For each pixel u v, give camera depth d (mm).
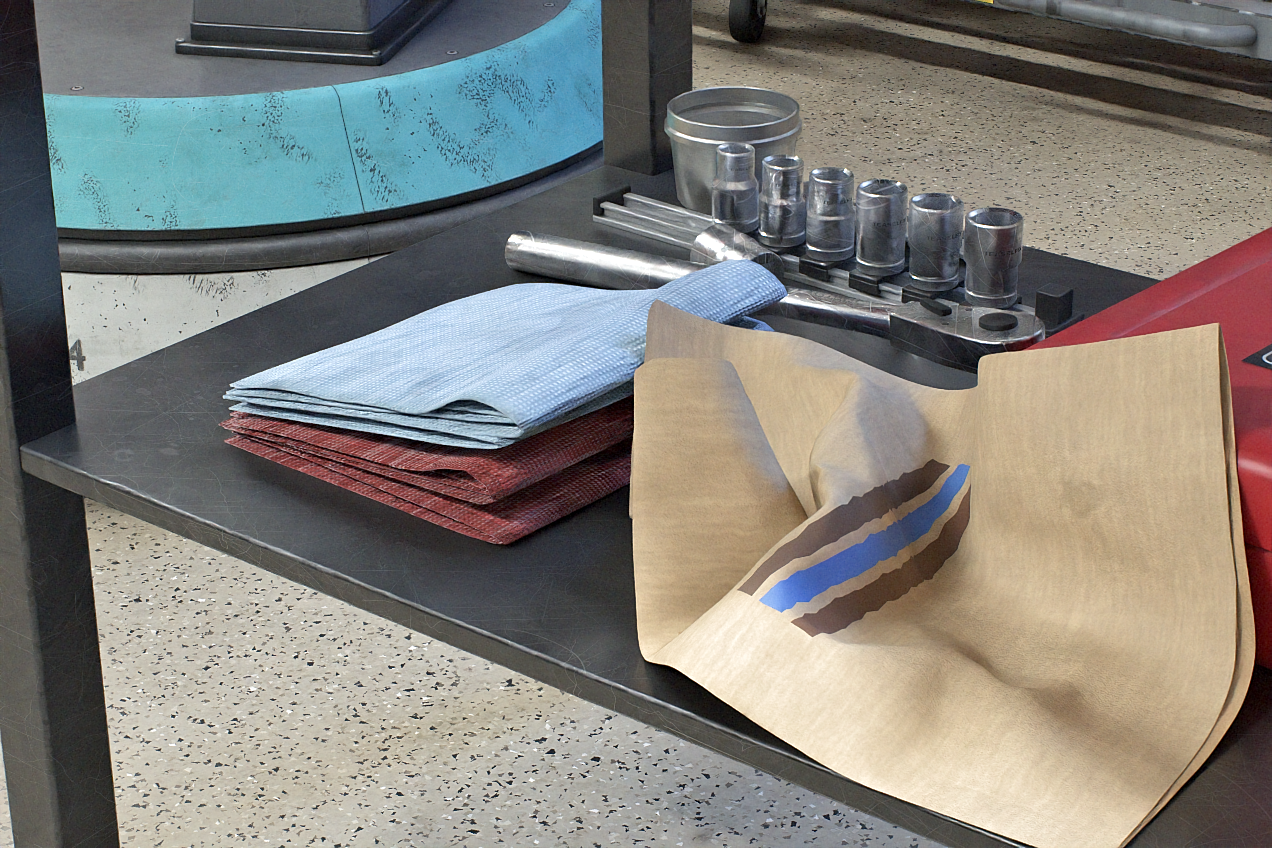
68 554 1176
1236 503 936
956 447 1065
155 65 1752
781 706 910
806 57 2636
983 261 1220
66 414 1155
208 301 1689
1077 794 880
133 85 1715
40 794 1212
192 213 1674
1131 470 959
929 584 1009
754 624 924
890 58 2631
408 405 1072
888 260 1264
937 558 1025
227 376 1202
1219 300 1062
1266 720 929
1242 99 2506
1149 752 904
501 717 1524
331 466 1103
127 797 1453
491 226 1368
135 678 1567
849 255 1287
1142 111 2477
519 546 1052
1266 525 936
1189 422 948
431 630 1009
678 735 944
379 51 1745
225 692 1552
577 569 1034
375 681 1561
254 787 1460
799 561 940
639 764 1477
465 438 1057
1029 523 996
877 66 2608
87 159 1682
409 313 1266
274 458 1123
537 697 1543
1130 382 964
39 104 1101
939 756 903
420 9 1835
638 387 975
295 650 1595
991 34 2699
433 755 1488
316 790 1457
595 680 961
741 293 1137
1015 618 987
